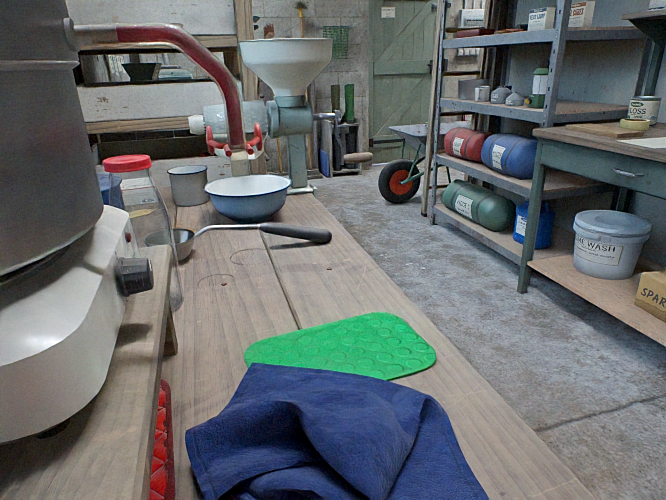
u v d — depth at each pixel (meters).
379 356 0.487
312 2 4.356
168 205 1.056
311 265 0.720
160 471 0.348
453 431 0.385
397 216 3.450
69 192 0.258
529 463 0.358
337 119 1.088
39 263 0.268
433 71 2.989
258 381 0.448
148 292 0.385
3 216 0.219
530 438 0.381
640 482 1.255
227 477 0.321
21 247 0.229
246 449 0.350
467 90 2.724
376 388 0.434
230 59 1.645
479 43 2.440
